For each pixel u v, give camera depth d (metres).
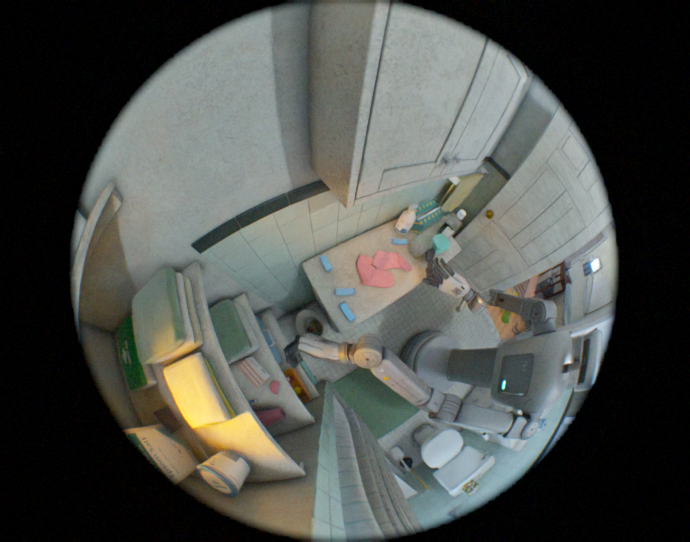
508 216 0.789
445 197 0.888
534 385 0.228
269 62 0.103
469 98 0.146
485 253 1.152
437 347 1.159
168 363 0.248
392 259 0.779
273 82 0.146
